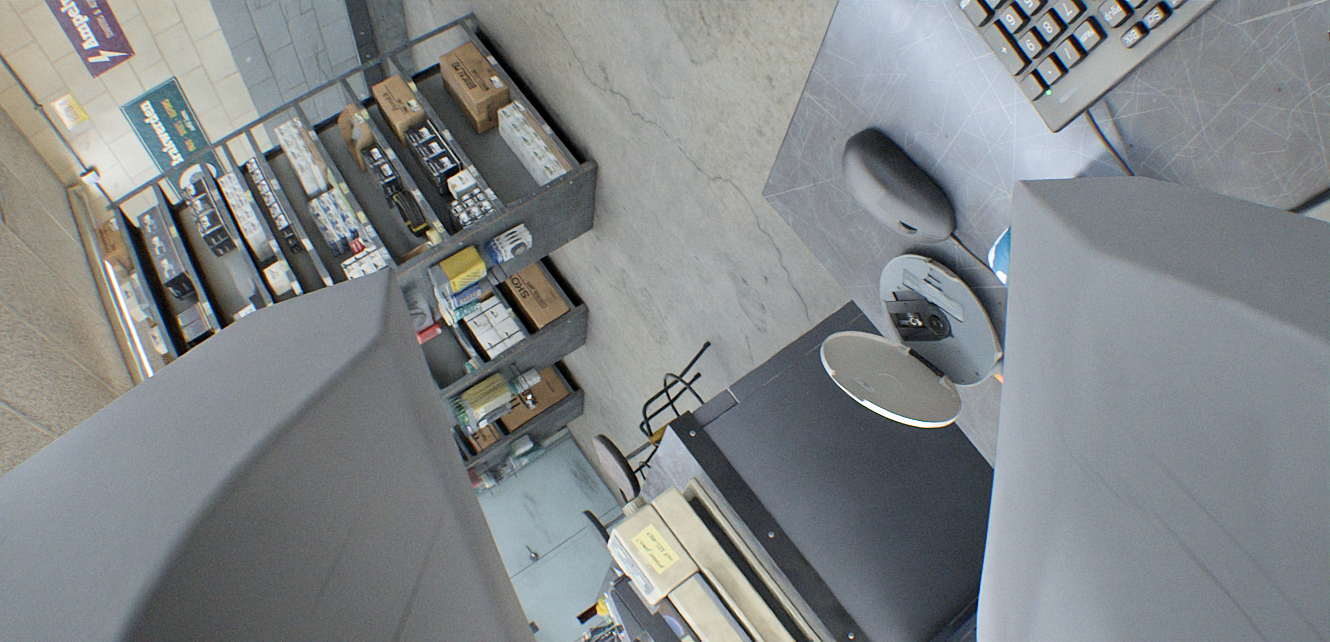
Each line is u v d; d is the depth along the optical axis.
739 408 1.586
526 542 7.893
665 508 1.557
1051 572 0.055
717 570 1.515
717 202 3.136
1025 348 0.065
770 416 1.586
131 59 4.172
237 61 4.790
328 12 5.003
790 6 2.172
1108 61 0.407
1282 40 0.328
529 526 7.966
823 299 2.857
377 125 4.264
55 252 3.637
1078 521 0.050
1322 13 0.305
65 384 2.927
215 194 3.637
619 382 5.704
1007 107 0.512
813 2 2.086
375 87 4.043
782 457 1.552
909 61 0.566
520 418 6.645
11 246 3.011
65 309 3.398
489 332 5.229
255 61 4.898
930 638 1.427
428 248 3.836
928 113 0.578
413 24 5.408
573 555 7.894
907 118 0.600
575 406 6.981
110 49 4.002
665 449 1.663
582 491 8.187
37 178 3.889
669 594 1.507
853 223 0.730
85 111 4.192
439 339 5.469
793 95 2.384
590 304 5.290
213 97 4.875
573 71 3.601
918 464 1.576
